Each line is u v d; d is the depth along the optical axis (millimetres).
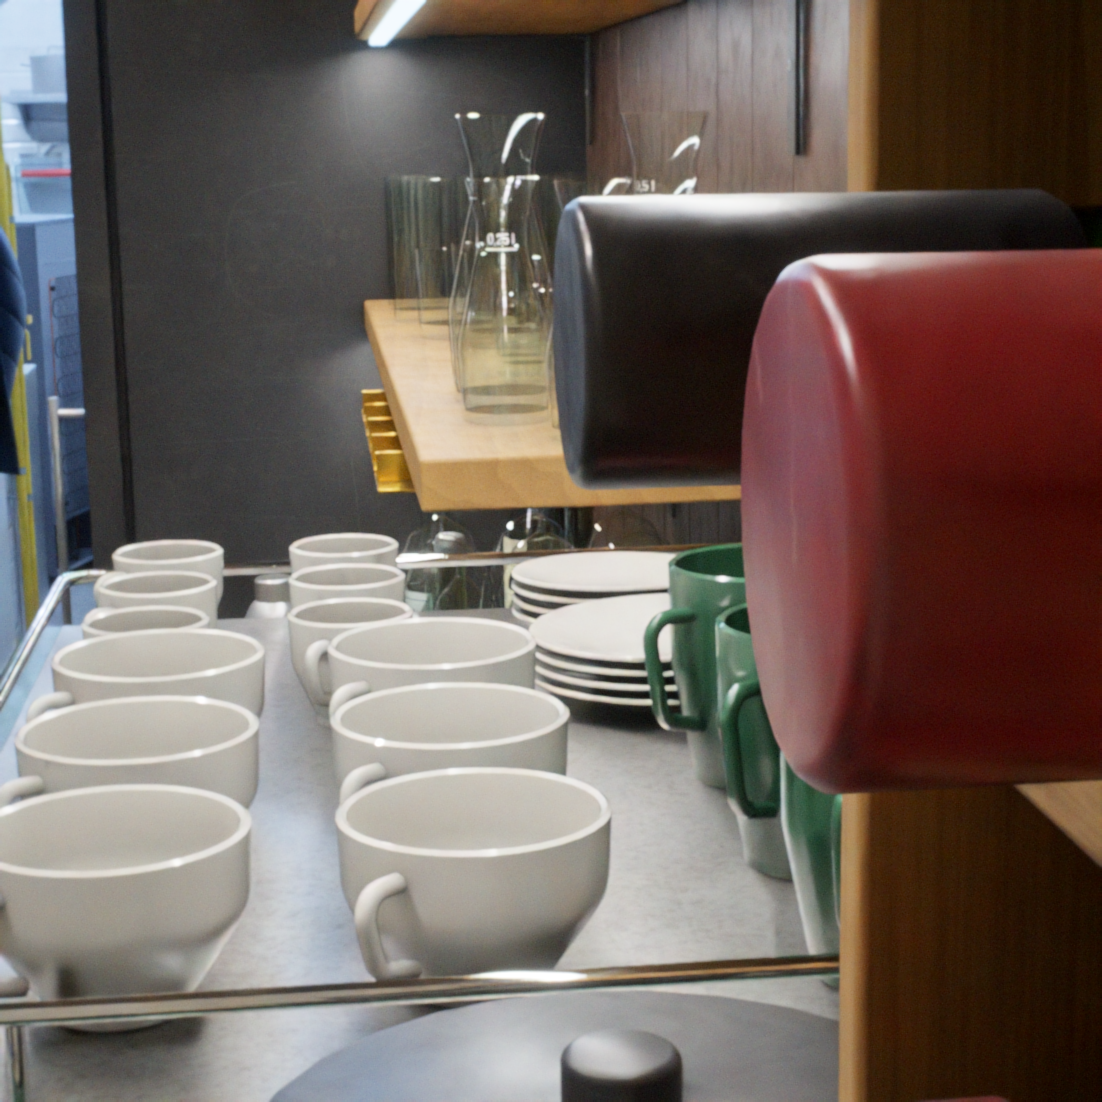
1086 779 129
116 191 2528
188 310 2564
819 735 124
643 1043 488
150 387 2576
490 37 2446
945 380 116
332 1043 692
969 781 126
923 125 289
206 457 2600
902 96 288
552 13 2008
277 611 2506
